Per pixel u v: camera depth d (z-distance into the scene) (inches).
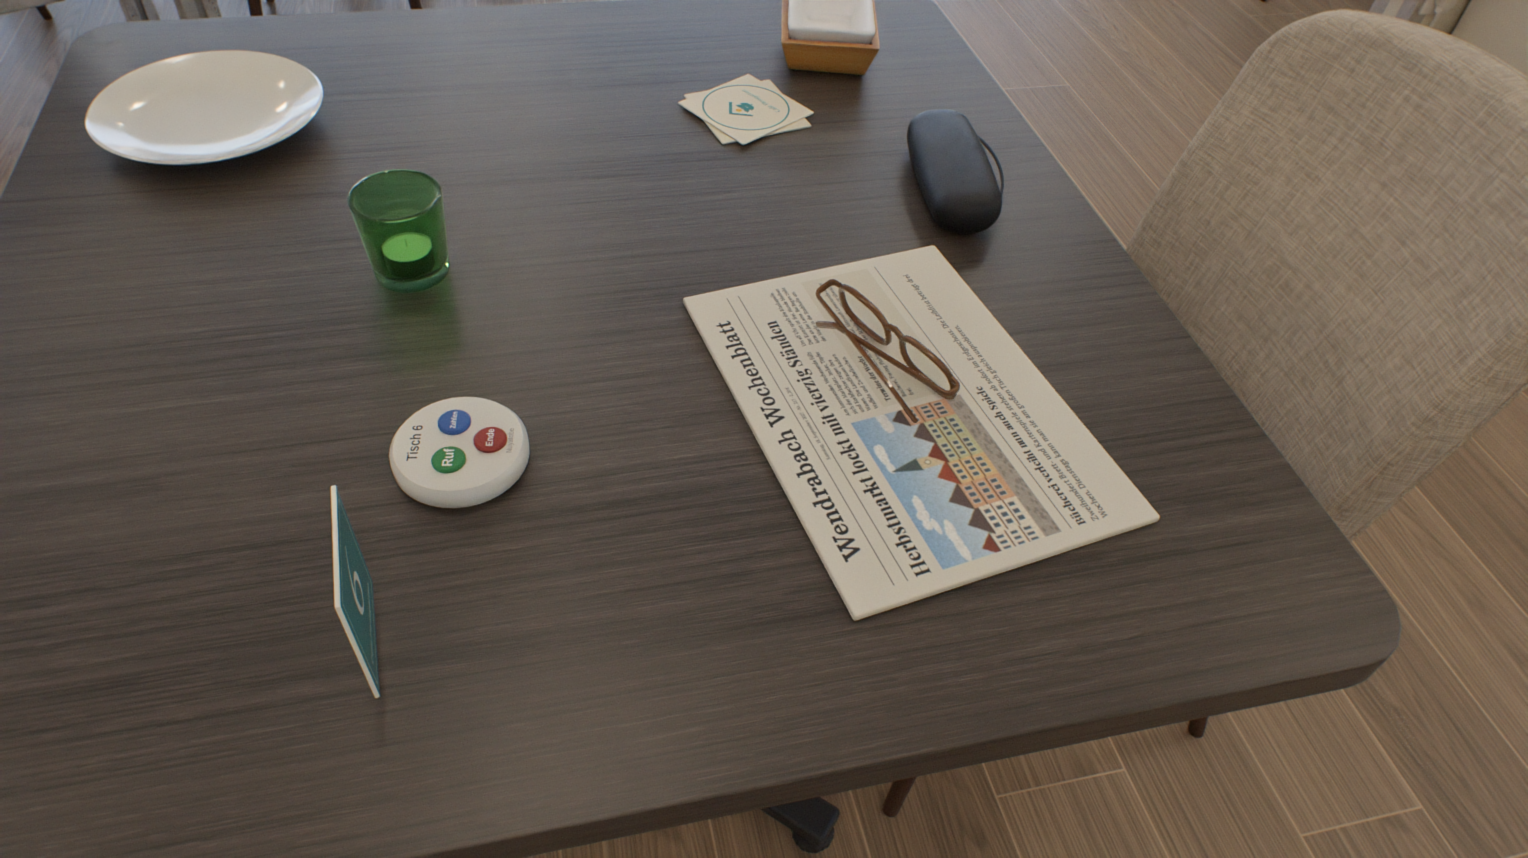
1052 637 22.88
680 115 37.37
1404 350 35.78
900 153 36.48
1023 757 52.49
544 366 27.89
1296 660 22.85
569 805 19.62
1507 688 57.06
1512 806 52.24
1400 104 36.92
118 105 34.62
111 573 22.56
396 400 26.68
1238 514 25.71
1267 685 22.38
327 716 20.57
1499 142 33.62
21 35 96.86
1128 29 112.14
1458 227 34.72
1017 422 27.16
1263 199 41.88
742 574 23.55
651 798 19.81
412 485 24.01
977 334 29.54
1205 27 113.66
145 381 26.61
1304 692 23.20
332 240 31.12
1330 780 52.63
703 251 31.85
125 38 38.80
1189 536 25.13
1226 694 22.19
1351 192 38.69
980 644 22.64
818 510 24.69
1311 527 25.56
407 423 25.24
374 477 24.87
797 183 34.77
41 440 25.04
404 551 23.43
